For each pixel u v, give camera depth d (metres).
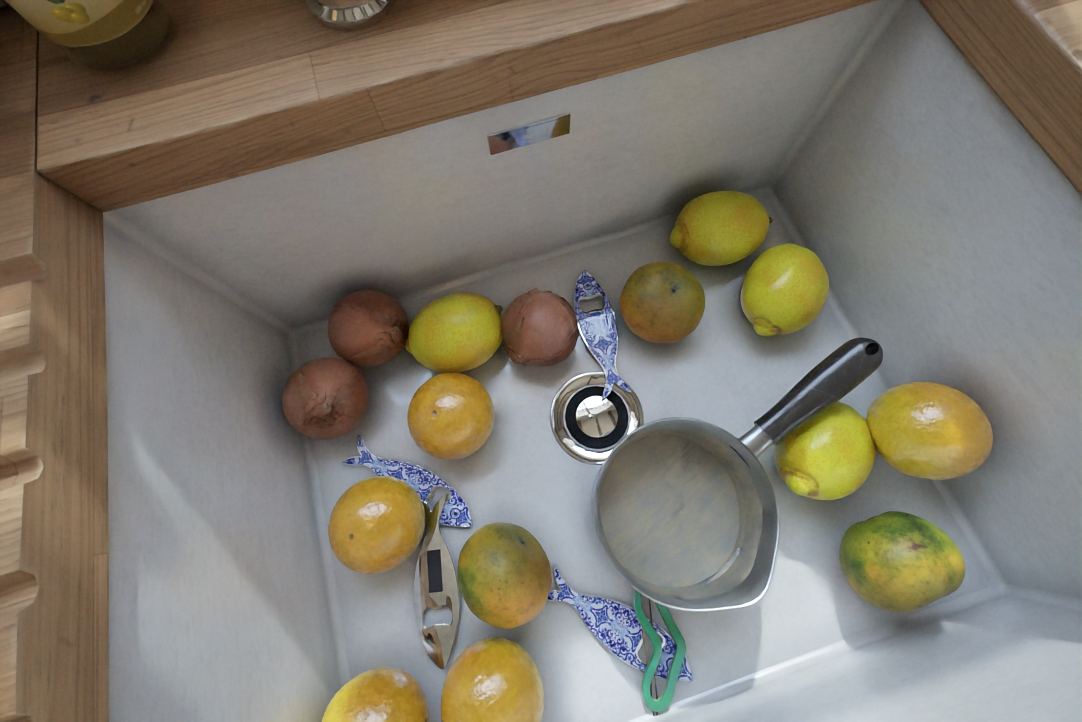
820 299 0.448
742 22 0.317
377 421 0.479
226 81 0.279
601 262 0.531
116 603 0.238
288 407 0.422
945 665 0.343
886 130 0.394
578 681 0.403
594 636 0.413
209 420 0.344
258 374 0.428
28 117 0.273
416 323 0.447
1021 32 0.287
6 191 0.257
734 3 0.302
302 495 0.436
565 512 0.447
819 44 0.371
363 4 0.284
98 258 0.284
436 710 0.399
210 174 0.295
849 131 0.428
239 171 0.300
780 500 0.445
